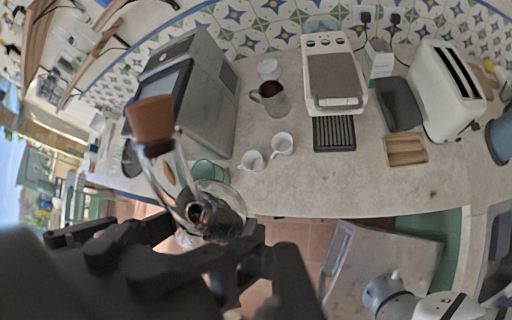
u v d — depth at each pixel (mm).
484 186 228
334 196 447
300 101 572
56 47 474
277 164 537
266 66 576
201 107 446
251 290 1237
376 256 446
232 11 506
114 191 2377
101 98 1049
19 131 1179
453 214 346
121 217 2124
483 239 179
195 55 414
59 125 1625
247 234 97
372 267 438
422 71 316
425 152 357
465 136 304
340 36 342
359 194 422
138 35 585
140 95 469
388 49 372
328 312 434
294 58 639
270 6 477
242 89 682
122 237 65
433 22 309
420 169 364
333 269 940
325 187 464
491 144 223
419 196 346
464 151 299
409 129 397
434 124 320
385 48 389
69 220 1272
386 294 308
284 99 518
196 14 513
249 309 1177
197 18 531
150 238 105
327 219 1225
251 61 718
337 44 339
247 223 115
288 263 63
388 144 420
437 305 106
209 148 492
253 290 1232
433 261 337
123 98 1071
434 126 323
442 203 305
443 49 241
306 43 364
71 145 2297
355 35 523
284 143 541
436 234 433
